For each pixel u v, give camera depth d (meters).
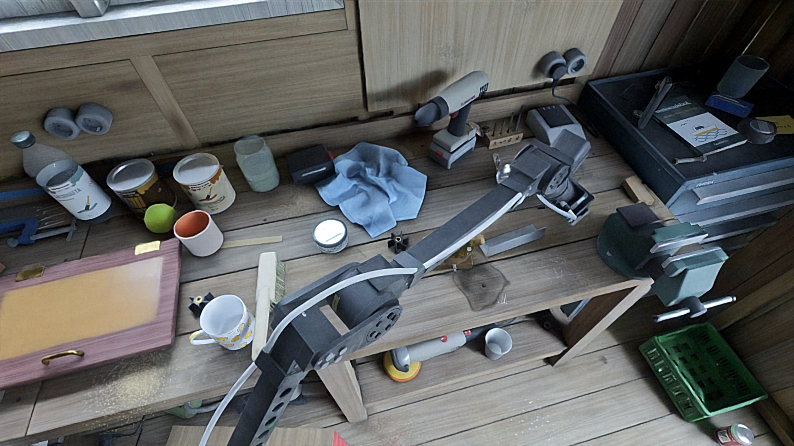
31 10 0.739
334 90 0.977
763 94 1.122
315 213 0.955
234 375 0.712
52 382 0.710
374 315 0.422
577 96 1.178
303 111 1.002
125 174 0.890
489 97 1.185
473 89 0.903
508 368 1.557
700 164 0.949
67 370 0.688
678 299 0.727
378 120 1.063
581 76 1.148
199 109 0.926
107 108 0.869
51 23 0.731
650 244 0.733
